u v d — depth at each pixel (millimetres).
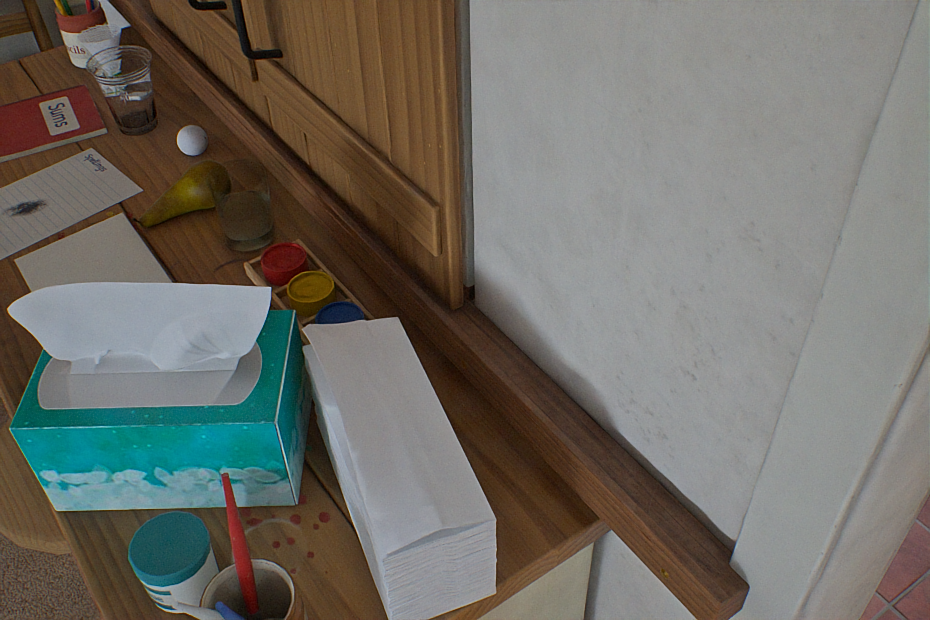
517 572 849
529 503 902
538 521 887
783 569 689
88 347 843
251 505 903
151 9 1475
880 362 525
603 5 614
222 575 742
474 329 947
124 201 1263
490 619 892
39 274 1155
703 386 700
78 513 904
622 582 964
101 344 842
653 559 776
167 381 852
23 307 791
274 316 911
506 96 759
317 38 955
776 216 564
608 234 720
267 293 796
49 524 1249
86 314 809
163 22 1421
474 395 1002
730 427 693
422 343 1060
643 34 594
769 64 520
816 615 726
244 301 802
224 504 901
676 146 613
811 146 519
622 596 978
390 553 731
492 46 745
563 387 891
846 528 638
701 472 752
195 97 1453
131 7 1464
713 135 580
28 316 800
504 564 855
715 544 763
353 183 1042
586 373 842
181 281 1144
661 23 577
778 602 712
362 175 984
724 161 581
